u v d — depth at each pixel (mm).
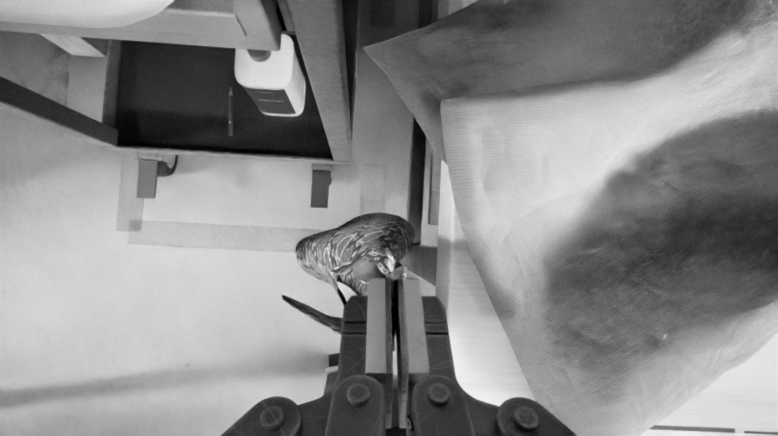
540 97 185
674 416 241
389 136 1013
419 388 112
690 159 241
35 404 944
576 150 202
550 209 225
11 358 947
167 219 979
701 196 244
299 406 114
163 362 961
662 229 241
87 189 975
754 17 180
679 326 223
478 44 244
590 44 214
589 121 190
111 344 959
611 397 226
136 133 856
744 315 219
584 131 196
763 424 243
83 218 971
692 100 207
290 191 995
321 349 979
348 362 124
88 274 964
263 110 839
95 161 979
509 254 229
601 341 229
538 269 235
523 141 195
